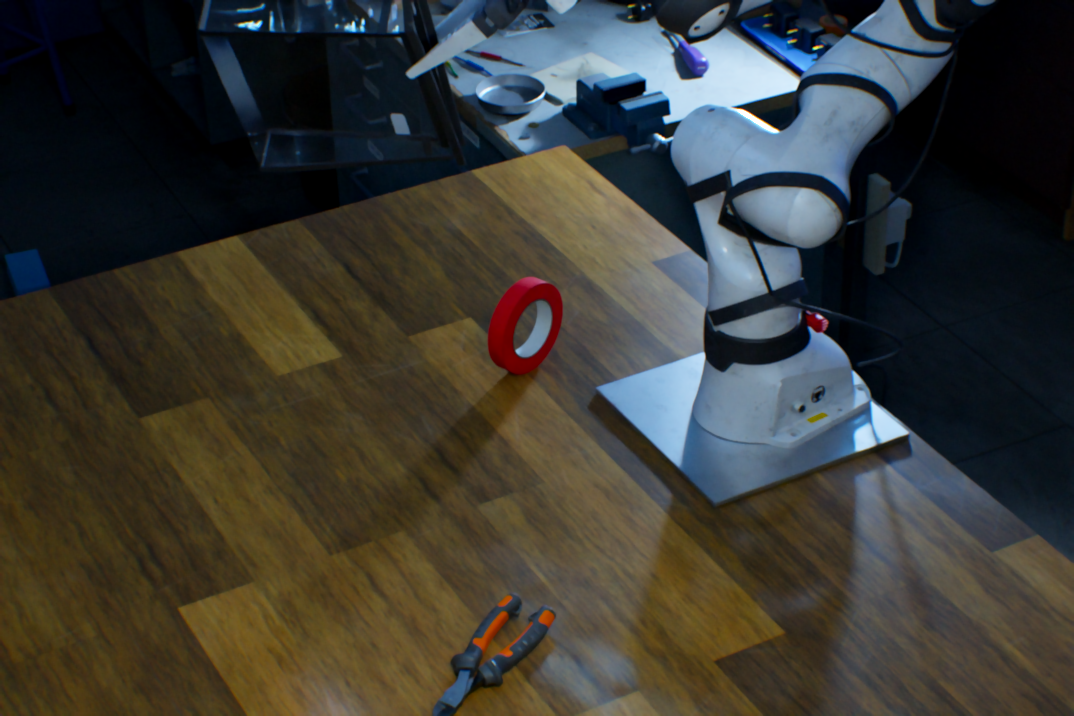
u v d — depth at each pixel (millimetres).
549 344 2920
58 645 2471
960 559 2565
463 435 2790
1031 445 4298
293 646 2461
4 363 2947
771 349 2692
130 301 3071
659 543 2601
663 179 3670
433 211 3262
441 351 2950
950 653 2430
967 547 2583
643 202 3674
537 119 3604
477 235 3202
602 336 2973
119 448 2781
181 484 2716
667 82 3705
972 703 2363
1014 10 4849
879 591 2520
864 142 2620
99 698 2397
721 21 2368
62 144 5413
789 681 2397
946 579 2535
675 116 3603
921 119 5375
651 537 2610
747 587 2531
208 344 2976
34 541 2628
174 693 2401
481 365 2921
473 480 2711
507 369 2867
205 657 2449
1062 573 2540
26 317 3042
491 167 3370
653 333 2977
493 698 2384
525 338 2973
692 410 2807
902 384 4481
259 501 2684
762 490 2679
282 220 5082
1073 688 2379
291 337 2986
